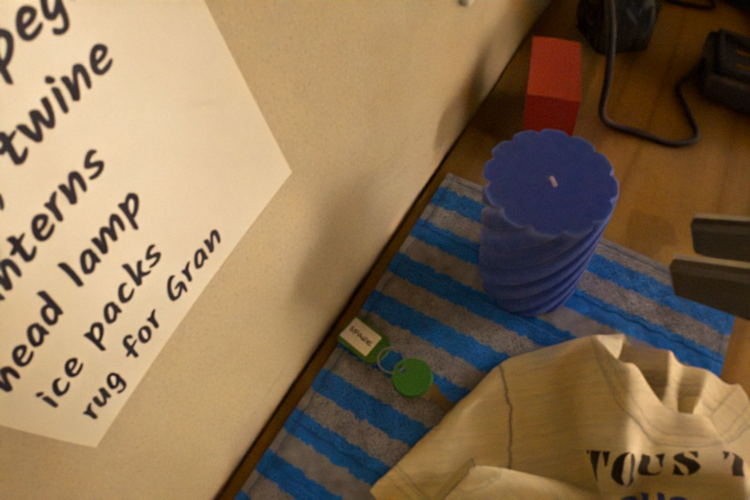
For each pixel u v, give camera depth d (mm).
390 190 319
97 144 125
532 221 218
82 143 120
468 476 238
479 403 269
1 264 111
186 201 166
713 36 366
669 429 233
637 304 288
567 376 264
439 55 297
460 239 335
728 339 263
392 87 263
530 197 224
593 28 402
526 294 271
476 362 290
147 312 170
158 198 154
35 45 96
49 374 138
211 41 144
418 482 258
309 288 278
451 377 288
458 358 294
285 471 276
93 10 105
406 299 320
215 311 209
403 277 328
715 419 241
